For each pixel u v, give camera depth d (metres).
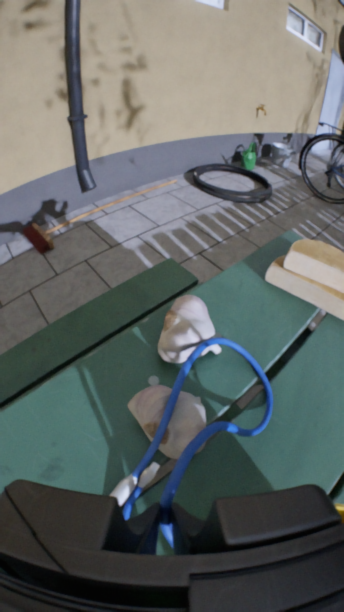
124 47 1.046
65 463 0.196
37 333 0.617
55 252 1.472
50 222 1.689
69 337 0.615
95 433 0.217
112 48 1.013
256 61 1.645
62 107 1.167
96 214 1.742
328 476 0.186
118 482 0.190
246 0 0.965
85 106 1.256
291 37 1.511
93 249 1.490
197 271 1.398
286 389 0.250
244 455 0.208
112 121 1.458
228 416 0.542
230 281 0.345
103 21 0.808
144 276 0.753
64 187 1.593
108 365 0.263
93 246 1.508
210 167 2.283
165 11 0.905
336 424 0.221
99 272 1.370
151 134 1.732
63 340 0.609
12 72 0.789
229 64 1.555
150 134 1.727
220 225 1.692
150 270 0.769
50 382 0.246
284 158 2.561
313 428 0.221
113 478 0.192
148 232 1.608
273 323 0.304
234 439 0.218
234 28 1.232
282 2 1.030
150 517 0.079
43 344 0.598
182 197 1.926
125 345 0.279
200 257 1.471
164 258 1.453
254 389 0.989
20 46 0.680
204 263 1.440
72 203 1.726
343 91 2.872
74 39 0.781
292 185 2.298
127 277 1.351
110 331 0.632
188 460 0.117
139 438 0.217
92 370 0.258
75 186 1.647
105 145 1.568
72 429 0.218
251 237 1.627
